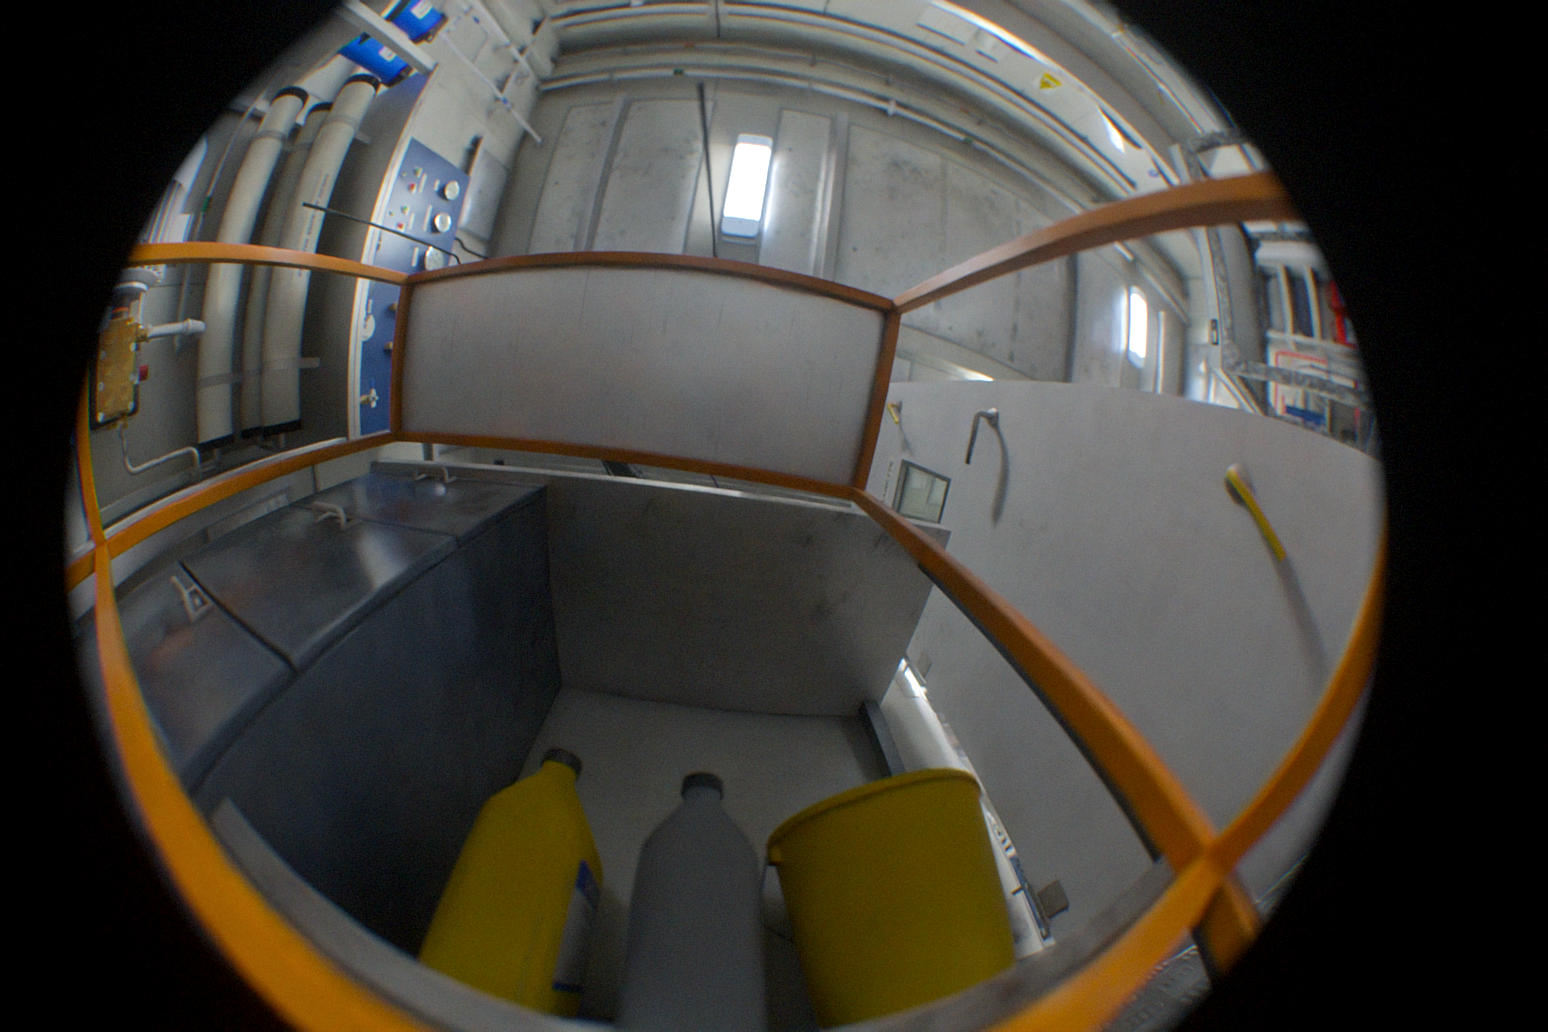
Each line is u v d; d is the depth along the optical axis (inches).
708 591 29.07
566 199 52.77
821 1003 6.19
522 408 24.42
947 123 39.44
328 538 12.44
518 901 7.18
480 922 5.90
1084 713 5.90
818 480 26.08
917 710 35.90
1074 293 55.83
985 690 27.19
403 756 10.68
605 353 23.17
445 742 14.10
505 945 5.50
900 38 22.19
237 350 12.36
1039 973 2.18
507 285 20.70
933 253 56.98
